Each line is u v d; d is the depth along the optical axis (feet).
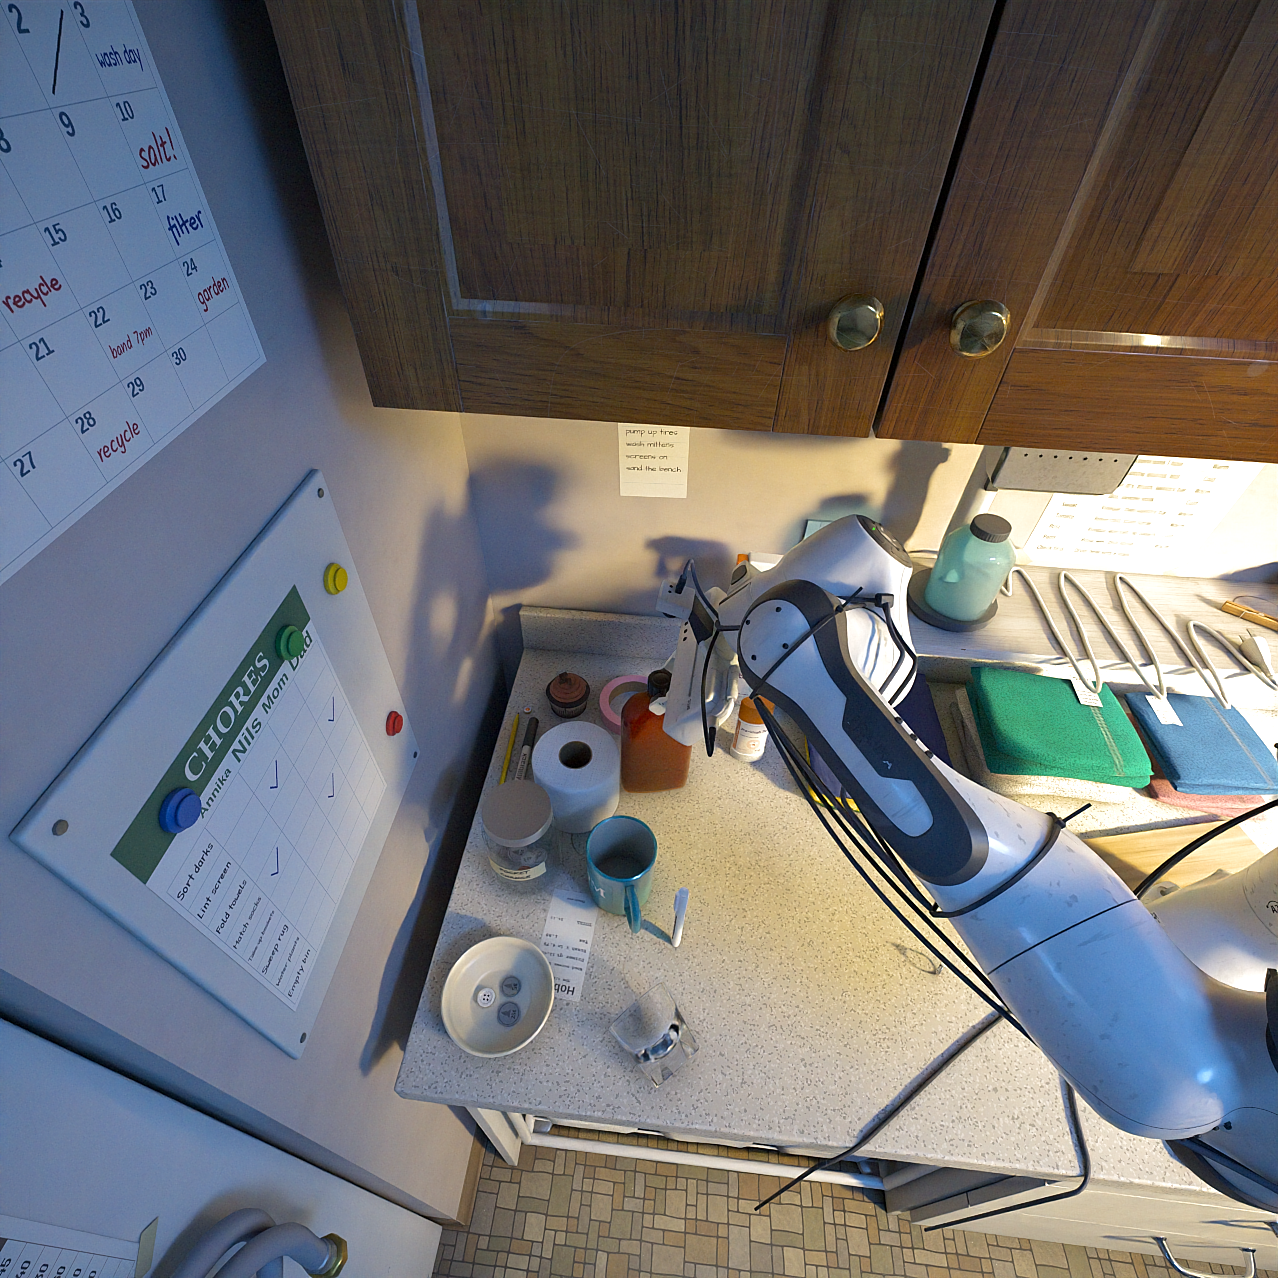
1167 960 1.302
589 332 1.480
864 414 1.549
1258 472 2.629
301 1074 1.926
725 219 1.306
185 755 1.310
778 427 1.592
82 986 1.146
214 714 1.385
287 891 1.720
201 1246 1.596
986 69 1.115
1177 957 1.320
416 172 1.298
